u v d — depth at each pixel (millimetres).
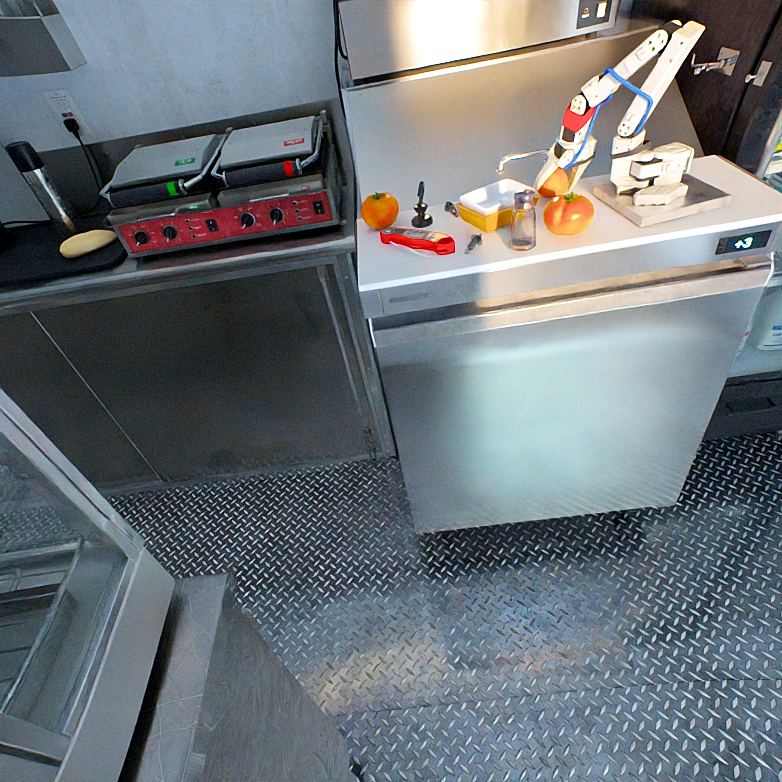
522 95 1135
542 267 868
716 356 1043
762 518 1491
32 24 1259
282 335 1478
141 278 1286
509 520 1431
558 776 1136
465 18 1127
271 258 1263
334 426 1758
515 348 1002
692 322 980
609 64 1134
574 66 1144
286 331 1469
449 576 1505
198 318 1426
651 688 1228
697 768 1122
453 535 1599
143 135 1505
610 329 982
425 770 1179
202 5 1316
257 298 1390
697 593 1367
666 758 1136
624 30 1166
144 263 1314
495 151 1096
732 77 1007
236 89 1443
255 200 1170
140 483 1941
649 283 957
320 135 1273
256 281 1354
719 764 1124
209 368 1551
